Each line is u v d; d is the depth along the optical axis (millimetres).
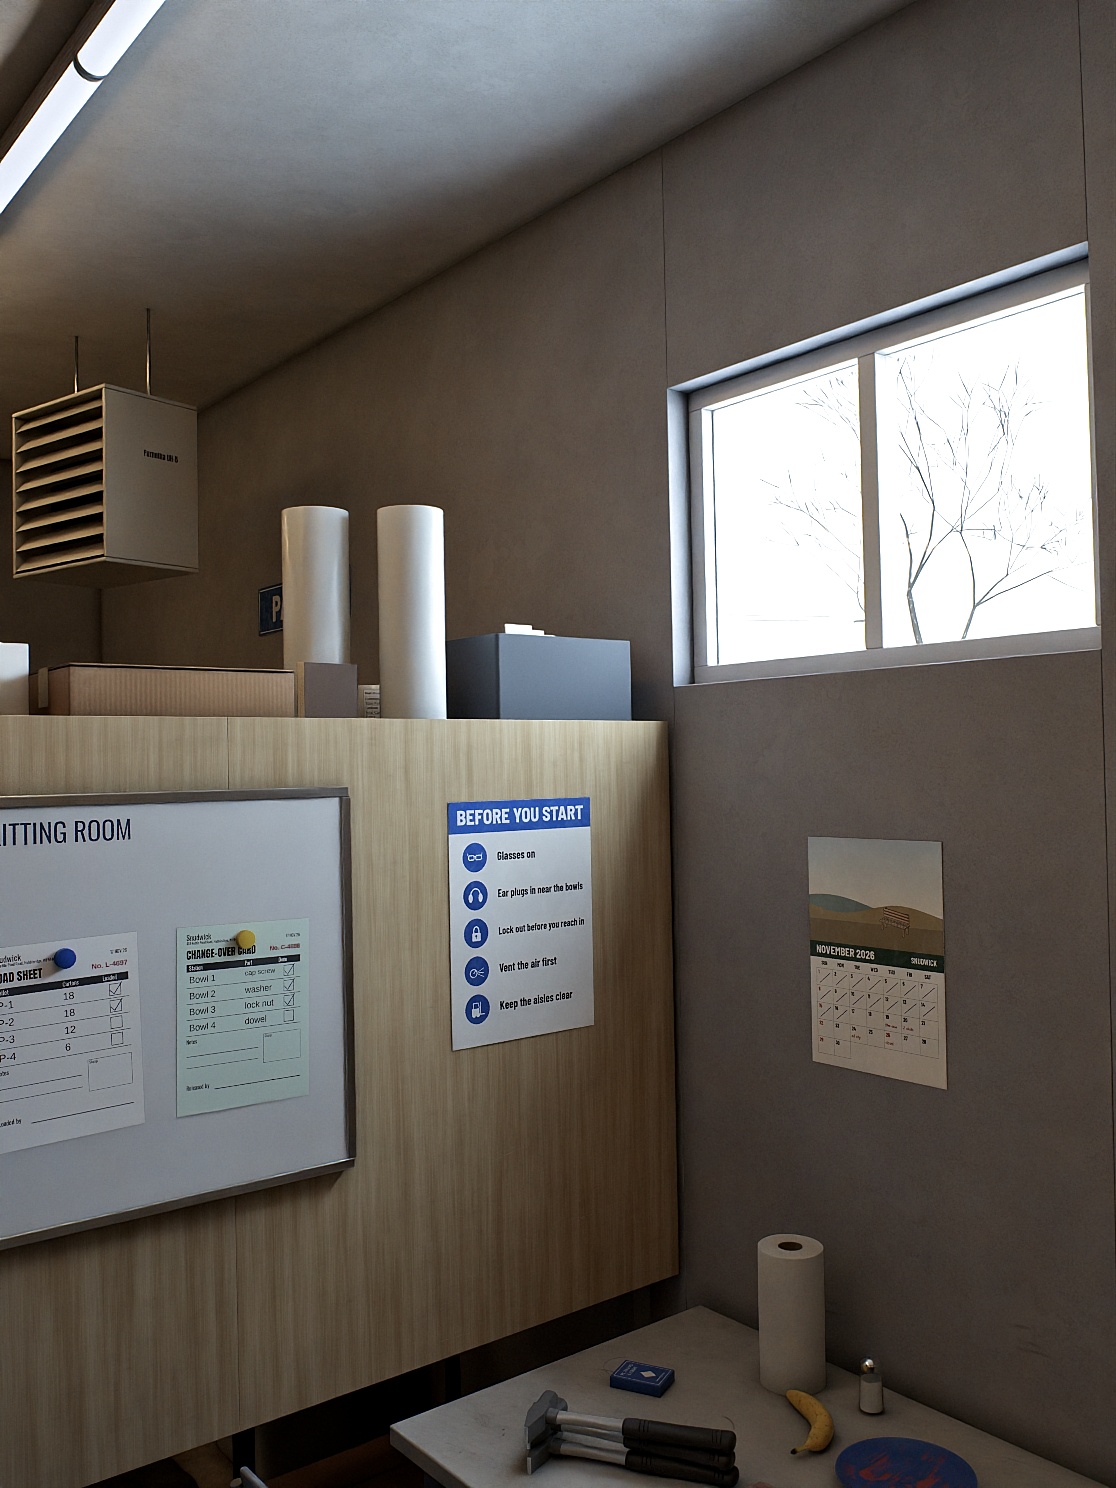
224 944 1919
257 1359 1954
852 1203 2189
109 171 2619
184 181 2673
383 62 2236
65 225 2874
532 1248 2288
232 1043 1923
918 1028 2080
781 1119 2316
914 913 2087
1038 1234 1912
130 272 3155
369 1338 2076
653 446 2583
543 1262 2303
